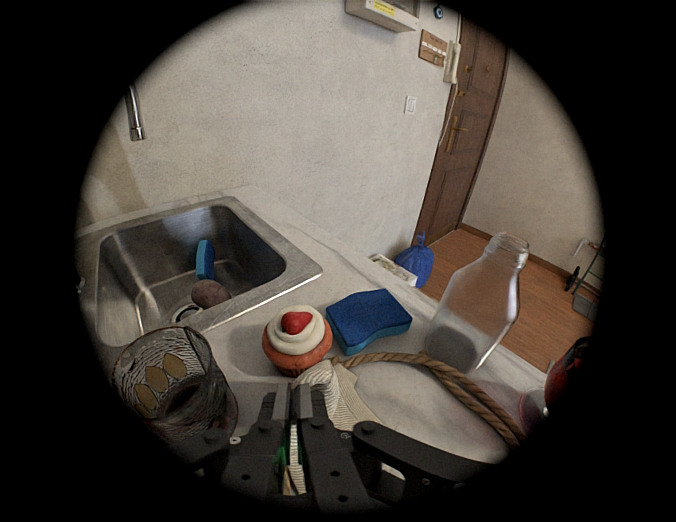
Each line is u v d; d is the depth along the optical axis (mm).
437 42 1017
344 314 299
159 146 551
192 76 522
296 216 586
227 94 602
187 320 299
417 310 349
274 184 843
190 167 630
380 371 265
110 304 360
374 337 293
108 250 457
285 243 472
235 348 275
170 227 558
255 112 679
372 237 1470
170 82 495
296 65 685
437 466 58
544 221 1970
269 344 228
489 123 1942
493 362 279
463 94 1418
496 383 254
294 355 221
